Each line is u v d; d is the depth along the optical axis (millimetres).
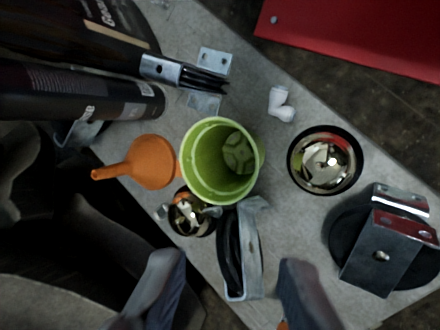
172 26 371
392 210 258
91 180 776
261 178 349
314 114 308
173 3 364
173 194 418
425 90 649
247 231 321
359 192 300
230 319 1025
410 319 746
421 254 255
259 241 359
